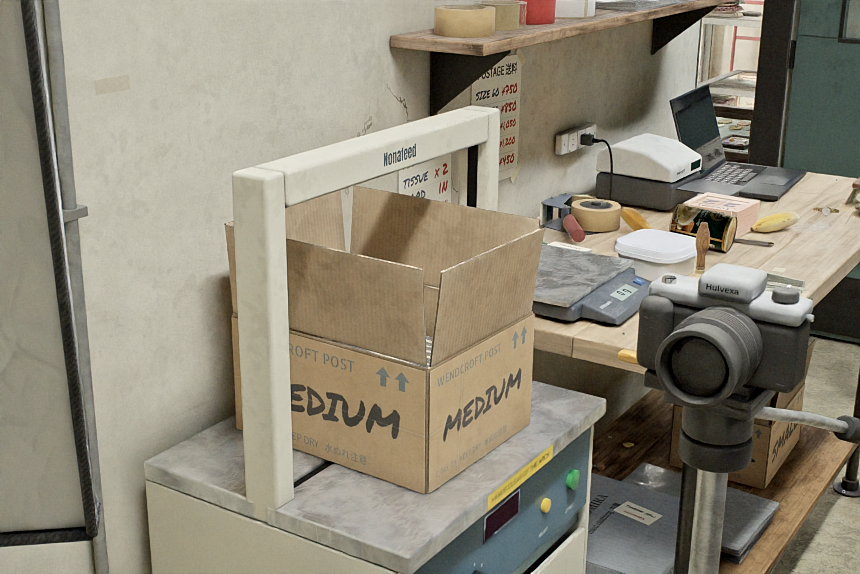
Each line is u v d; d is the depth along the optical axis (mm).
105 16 1599
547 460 1836
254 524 1669
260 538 1670
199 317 1866
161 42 1693
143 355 1776
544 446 1827
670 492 2828
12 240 685
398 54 2198
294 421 1793
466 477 1729
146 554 1861
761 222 2670
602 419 3385
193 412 1894
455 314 1634
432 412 1644
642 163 2823
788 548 3063
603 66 2963
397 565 1538
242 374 1603
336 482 1712
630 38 3071
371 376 1678
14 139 658
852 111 4209
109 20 1606
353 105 2108
